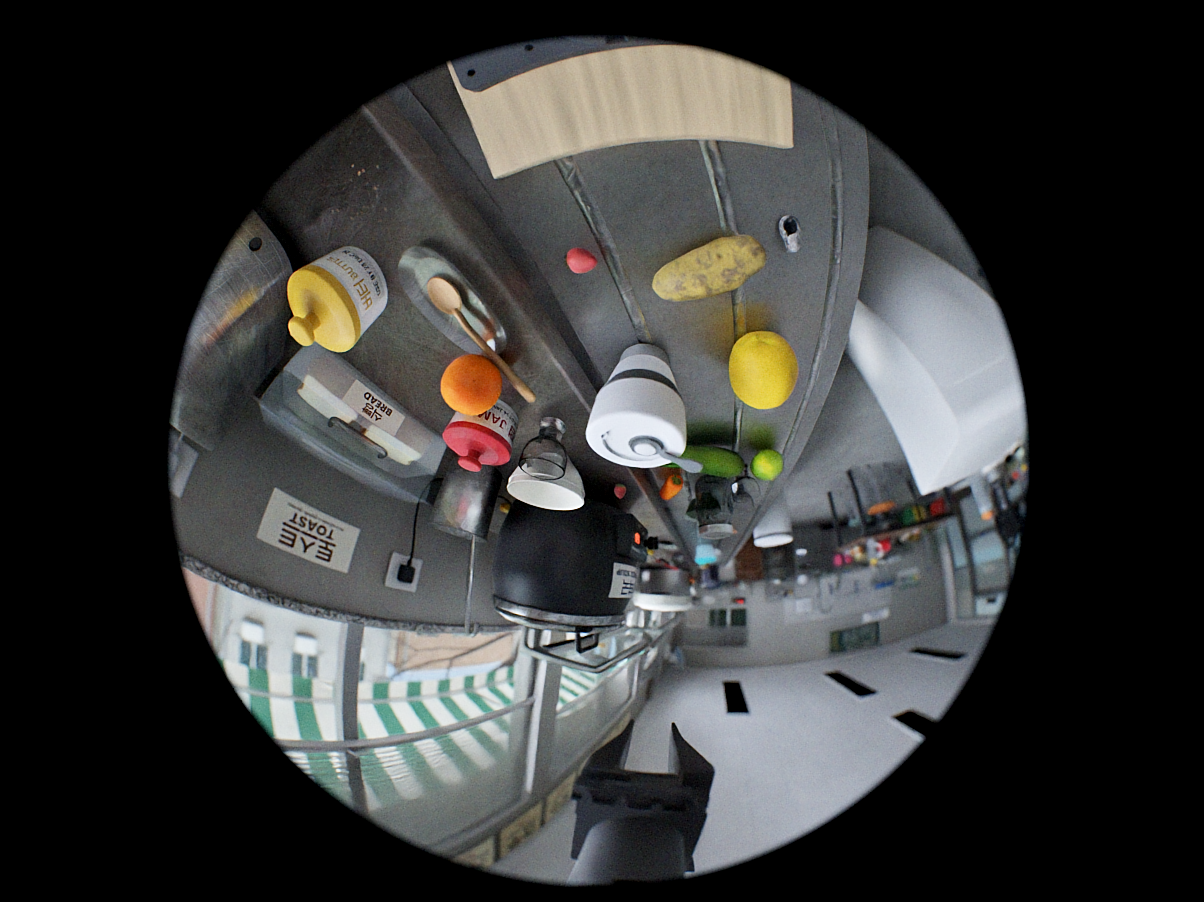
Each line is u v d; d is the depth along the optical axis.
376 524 0.424
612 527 0.487
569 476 0.341
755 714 1.607
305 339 0.097
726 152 0.076
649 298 0.205
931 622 1.487
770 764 0.744
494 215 0.138
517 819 0.326
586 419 0.304
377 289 0.131
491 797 0.351
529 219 0.143
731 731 1.388
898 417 0.483
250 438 0.175
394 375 0.248
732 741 1.213
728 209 0.115
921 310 0.228
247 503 0.163
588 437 0.226
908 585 2.208
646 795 0.057
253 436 0.181
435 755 0.313
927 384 0.249
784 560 3.810
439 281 0.144
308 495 0.287
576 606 0.396
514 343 0.209
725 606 3.972
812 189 0.075
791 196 0.088
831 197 0.072
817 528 3.399
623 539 0.470
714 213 0.123
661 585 1.582
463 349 0.203
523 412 0.303
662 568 1.642
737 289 0.175
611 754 0.094
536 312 0.200
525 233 0.154
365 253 0.106
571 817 0.492
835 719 0.951
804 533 3.484
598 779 0.072
